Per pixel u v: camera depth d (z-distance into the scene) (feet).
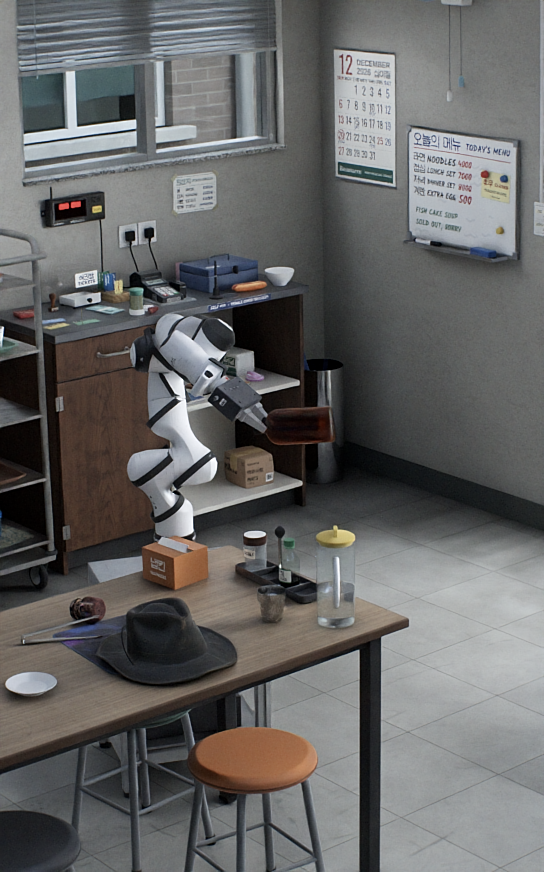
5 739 13.781
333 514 25.929
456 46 24.552
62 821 14.510
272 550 24.639
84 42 24.191
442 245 25.501
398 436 27.056
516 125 24.021
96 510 23.916
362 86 26.115
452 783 18.300
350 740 19.276
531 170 23.985
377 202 26.394
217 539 25.074
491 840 17.180
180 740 18.250
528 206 24.160
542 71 23.423
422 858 16.903
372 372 27.216
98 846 17.232
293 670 15.388
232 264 25.162
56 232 24.531
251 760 15.484
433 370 26.205
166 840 17.331
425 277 25.948
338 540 15.479
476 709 19.901
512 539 24.830
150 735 18.269
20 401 23.877
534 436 24.928
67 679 14.803
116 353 23.419
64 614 16.091
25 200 24.119
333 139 26.840
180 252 25.887
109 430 23.775
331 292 27.564
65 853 14.040
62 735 13.840
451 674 20.781
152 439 24.241
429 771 18.561
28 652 15.321
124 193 25.079
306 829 17.488
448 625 22.114
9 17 23.346
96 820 17.717
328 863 16.865
